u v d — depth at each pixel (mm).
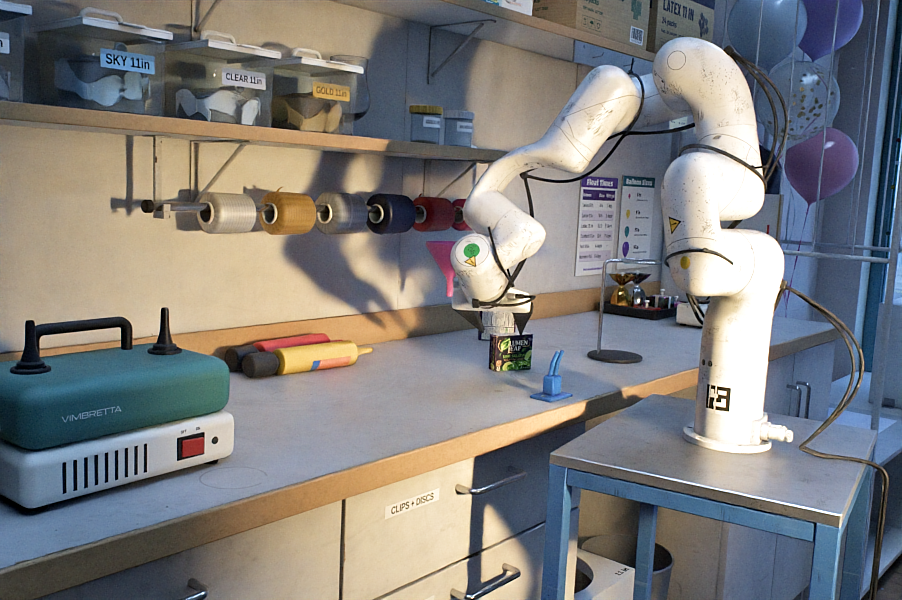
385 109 1894
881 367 2558
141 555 871
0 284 1325
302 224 1592
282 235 1722
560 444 1477
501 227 1346
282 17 1660
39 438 886
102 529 867
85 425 923
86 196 1411
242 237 1651
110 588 866
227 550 970
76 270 1413
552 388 1491
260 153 1659
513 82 2225
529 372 1708
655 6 2347
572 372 1727
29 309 1363
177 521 899
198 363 1043
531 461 1415
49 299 1385
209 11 1486
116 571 852
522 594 1442
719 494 1066
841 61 4102
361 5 1773
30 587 788
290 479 1037
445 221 1895
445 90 2033
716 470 1138
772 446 1262
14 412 882
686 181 1181
